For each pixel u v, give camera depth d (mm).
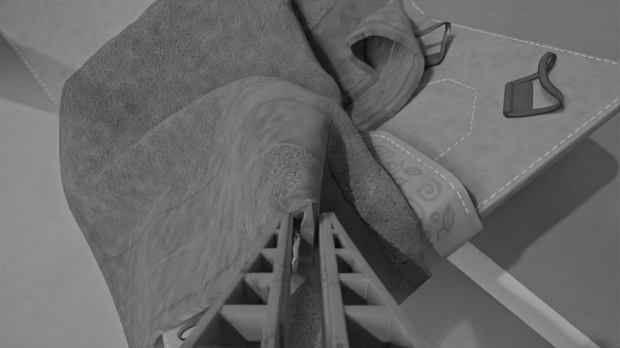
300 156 180
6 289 356
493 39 302
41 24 368
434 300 359
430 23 358
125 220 345
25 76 370
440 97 286
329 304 102
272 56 320
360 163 211
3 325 354
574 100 231
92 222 354
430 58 319
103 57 346
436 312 358
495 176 222
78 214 356
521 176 214
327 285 111
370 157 212
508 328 357
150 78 348
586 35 377
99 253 354
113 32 368
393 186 200
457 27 335
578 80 239
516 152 226
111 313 356
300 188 163
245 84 270
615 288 360
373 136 244
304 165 176
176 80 349
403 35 287
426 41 342
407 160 218
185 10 348
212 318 94
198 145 297
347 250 129
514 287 360
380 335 99
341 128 220
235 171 224
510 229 363
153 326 262
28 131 366
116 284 348
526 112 238
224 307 99
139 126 349
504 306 359
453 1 378
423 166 210
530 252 362
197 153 298
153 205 323
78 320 355
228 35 339
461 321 357
